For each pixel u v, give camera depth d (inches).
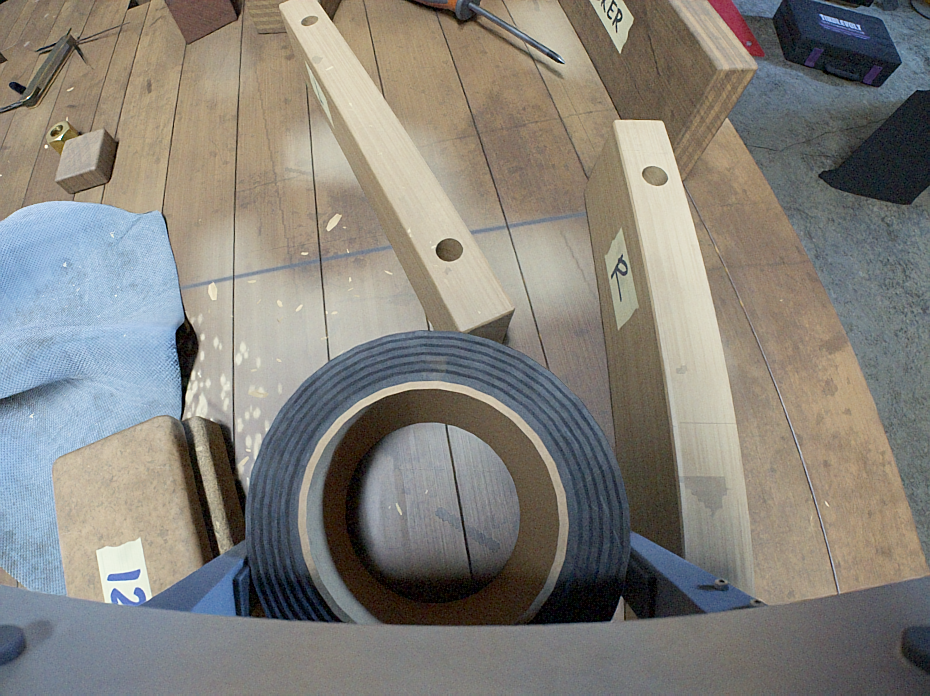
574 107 8.00
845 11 45.53
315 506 4.57
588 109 7.93
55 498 5.46
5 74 12.63
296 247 7.86
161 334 6.74
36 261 8.07
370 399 4.53
